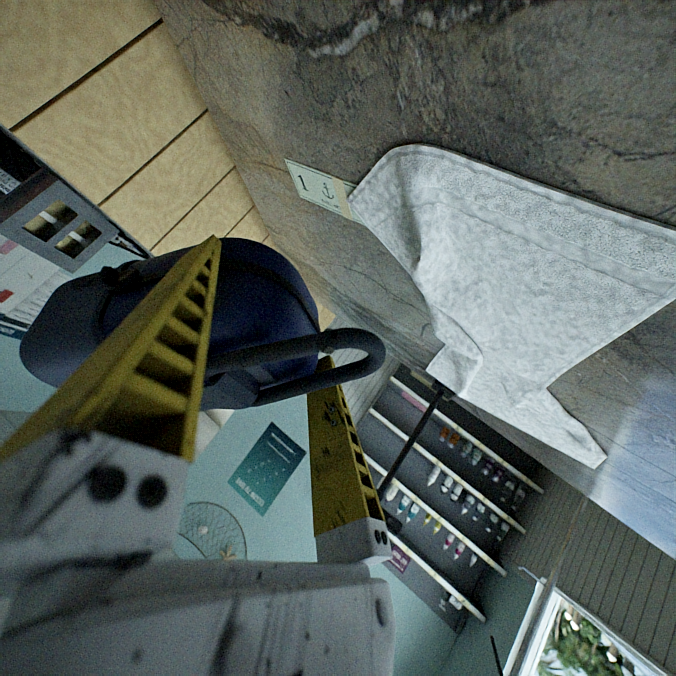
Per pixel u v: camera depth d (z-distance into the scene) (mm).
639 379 330
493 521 2235
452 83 221
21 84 371
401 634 2237
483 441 2577
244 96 387
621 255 235
